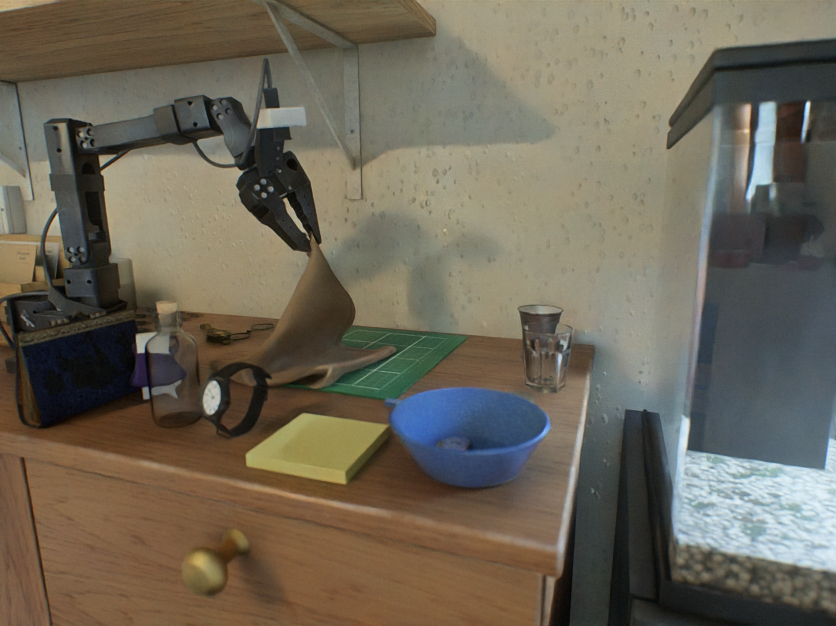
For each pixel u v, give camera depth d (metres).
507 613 0.314
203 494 0.368
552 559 0.288
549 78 0.648
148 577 0.418
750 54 0.273
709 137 0.300
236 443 0.411
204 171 0.845
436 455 0.327
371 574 0.342
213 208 0.854
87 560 0.440
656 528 0.404
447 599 0.326
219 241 0.862
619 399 0.696
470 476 0.333
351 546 0.343
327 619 0.363
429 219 0.735
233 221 0.845
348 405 0.484
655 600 0.360
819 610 0.326
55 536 0.448
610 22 0.614
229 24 0.631
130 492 0.405
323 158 0.771
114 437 0.422
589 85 0.635
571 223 0.673
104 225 0.588
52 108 0.927
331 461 0.363
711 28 0.583
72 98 0.907
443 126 0.703
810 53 0.265
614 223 0.655
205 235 0.869
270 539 0.366
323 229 0.794
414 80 0.704
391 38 0.691
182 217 0.878
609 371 0.693
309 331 0.580
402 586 0.336
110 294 0.591
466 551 0.306
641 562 0.395
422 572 0.329
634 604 0.359
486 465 0.326
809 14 0.552
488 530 0.302
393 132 0.728
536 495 0.337
